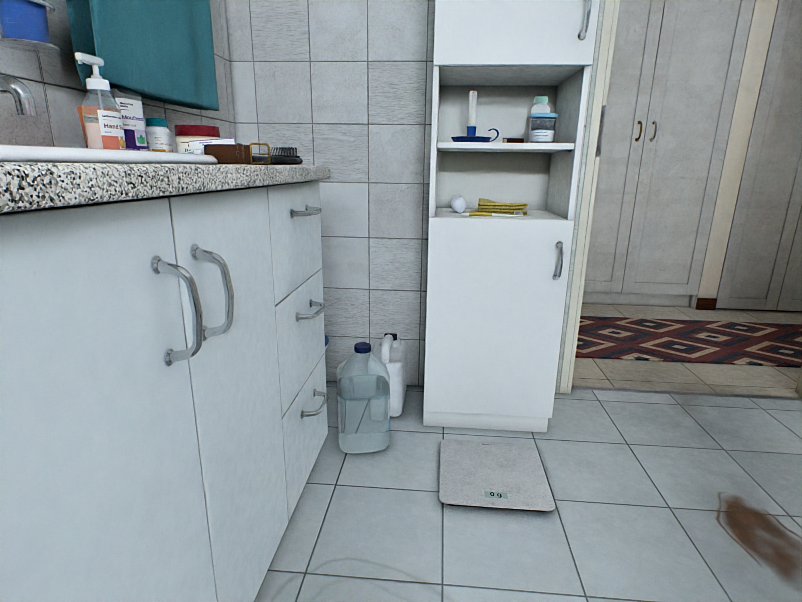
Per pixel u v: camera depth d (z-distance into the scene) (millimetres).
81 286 415
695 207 2897
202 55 1281
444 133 1636
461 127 1626
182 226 572
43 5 760
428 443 1531
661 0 2609
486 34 1247
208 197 632
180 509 591
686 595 999
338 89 1640
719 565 1077
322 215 1766
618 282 3053
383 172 1705
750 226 2901
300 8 1580
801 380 1896
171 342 557
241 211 737
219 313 676
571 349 1832
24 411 362
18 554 362
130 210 476
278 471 959
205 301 634
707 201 2874
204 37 1283
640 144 2818
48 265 379
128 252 475
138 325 495
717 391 1923
